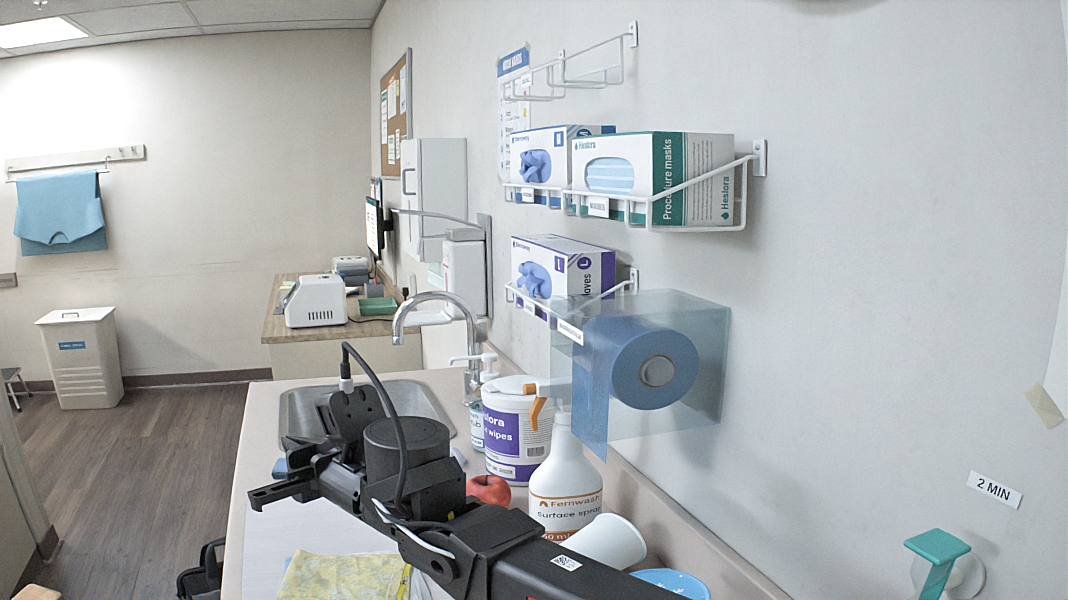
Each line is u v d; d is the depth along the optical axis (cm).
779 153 59.6
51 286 354.8
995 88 35.9
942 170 41.9
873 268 49.9
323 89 380.7
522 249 104.8
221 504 247.1
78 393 338.7
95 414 335.6
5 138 325.1
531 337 134.7
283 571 79.2
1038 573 33.3
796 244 58.9
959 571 39.2
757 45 59.9
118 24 292.2
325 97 382.2
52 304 357.1
